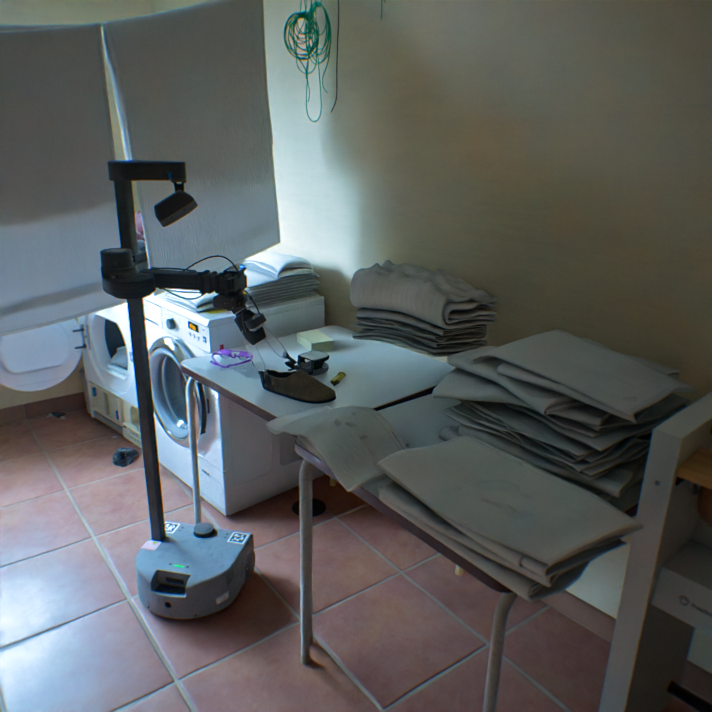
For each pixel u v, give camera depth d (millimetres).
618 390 1367
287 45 2309
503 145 1931
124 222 1843
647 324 1722
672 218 1617
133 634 2019
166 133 2148
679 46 1522
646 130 1618
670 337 1685
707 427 1326
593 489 1381
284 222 2826
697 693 1836
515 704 1799
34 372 3132
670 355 1695
